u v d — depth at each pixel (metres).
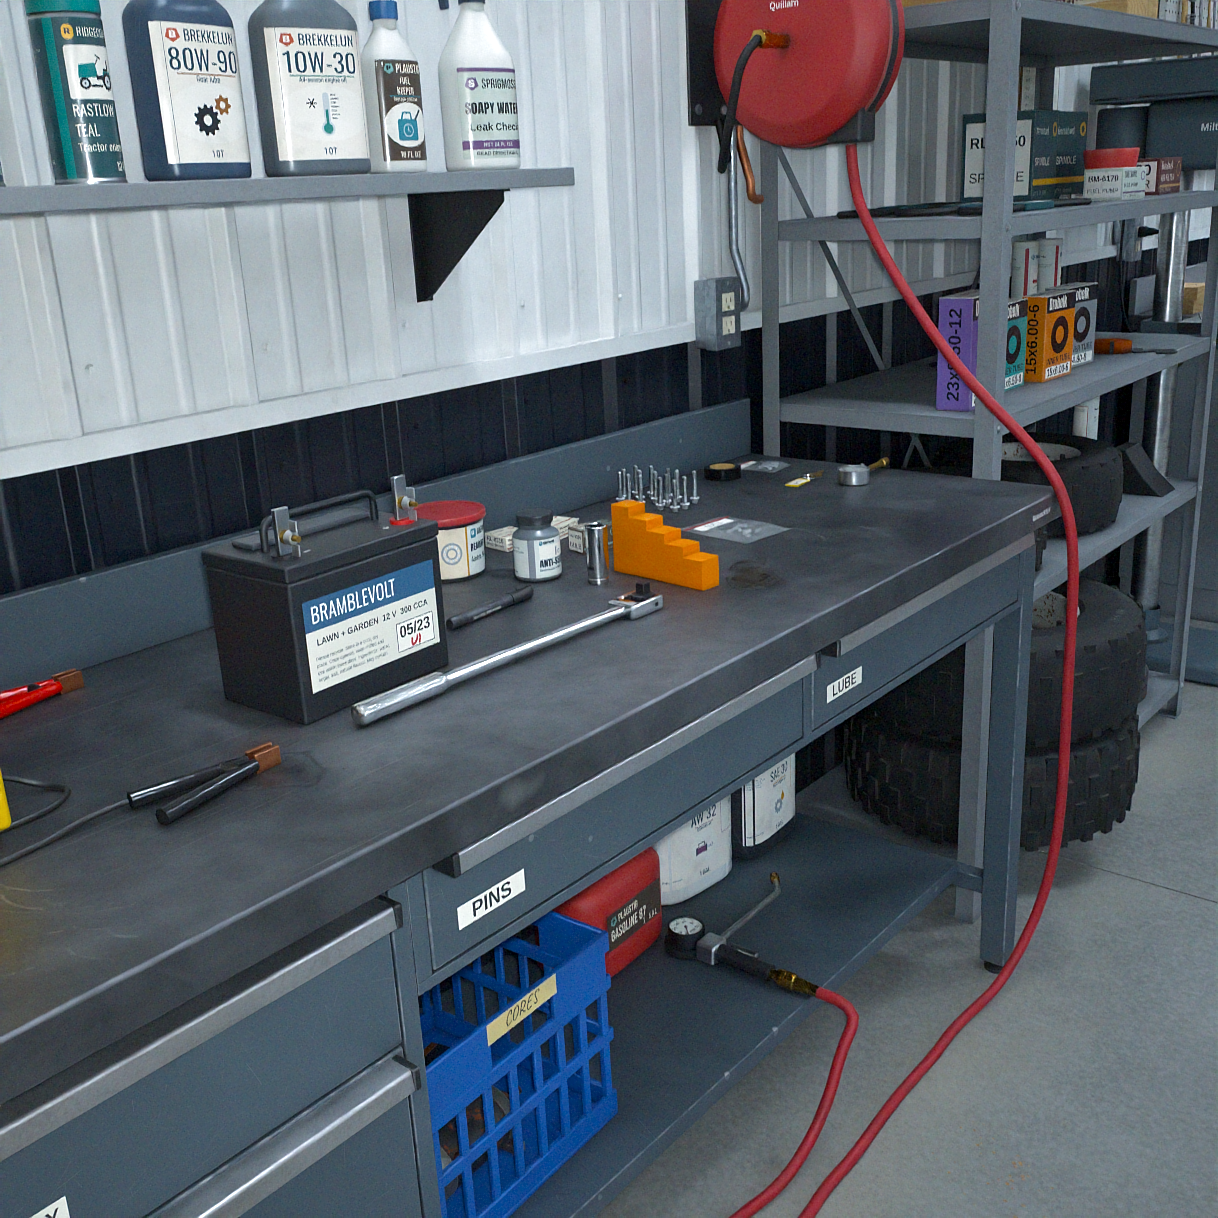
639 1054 1.794
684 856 2.140
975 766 2.320
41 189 1.126
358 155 1.439
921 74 2.698
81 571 1.441
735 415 2.307
